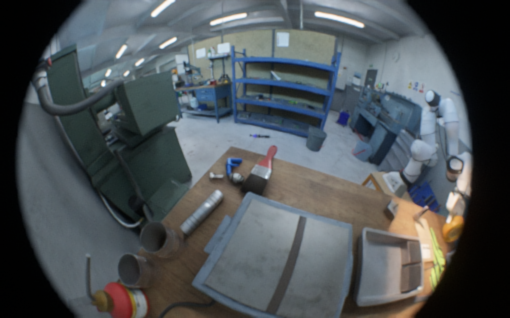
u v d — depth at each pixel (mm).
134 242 510
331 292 74
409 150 713
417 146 237
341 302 60
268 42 1626
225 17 1932
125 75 5567
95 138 465
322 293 76
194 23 2160
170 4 880
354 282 108
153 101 522
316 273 98
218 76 2513
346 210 235
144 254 164
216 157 1740
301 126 2264
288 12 1477
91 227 216
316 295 76
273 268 112
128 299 59
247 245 136
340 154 1777
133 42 1813
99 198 491
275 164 370
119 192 637
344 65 2654
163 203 805
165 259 167
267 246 134
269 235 145
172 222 230
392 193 426
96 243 183
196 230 222
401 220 160
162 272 145
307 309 65
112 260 196
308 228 147
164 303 99
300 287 89
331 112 3696
